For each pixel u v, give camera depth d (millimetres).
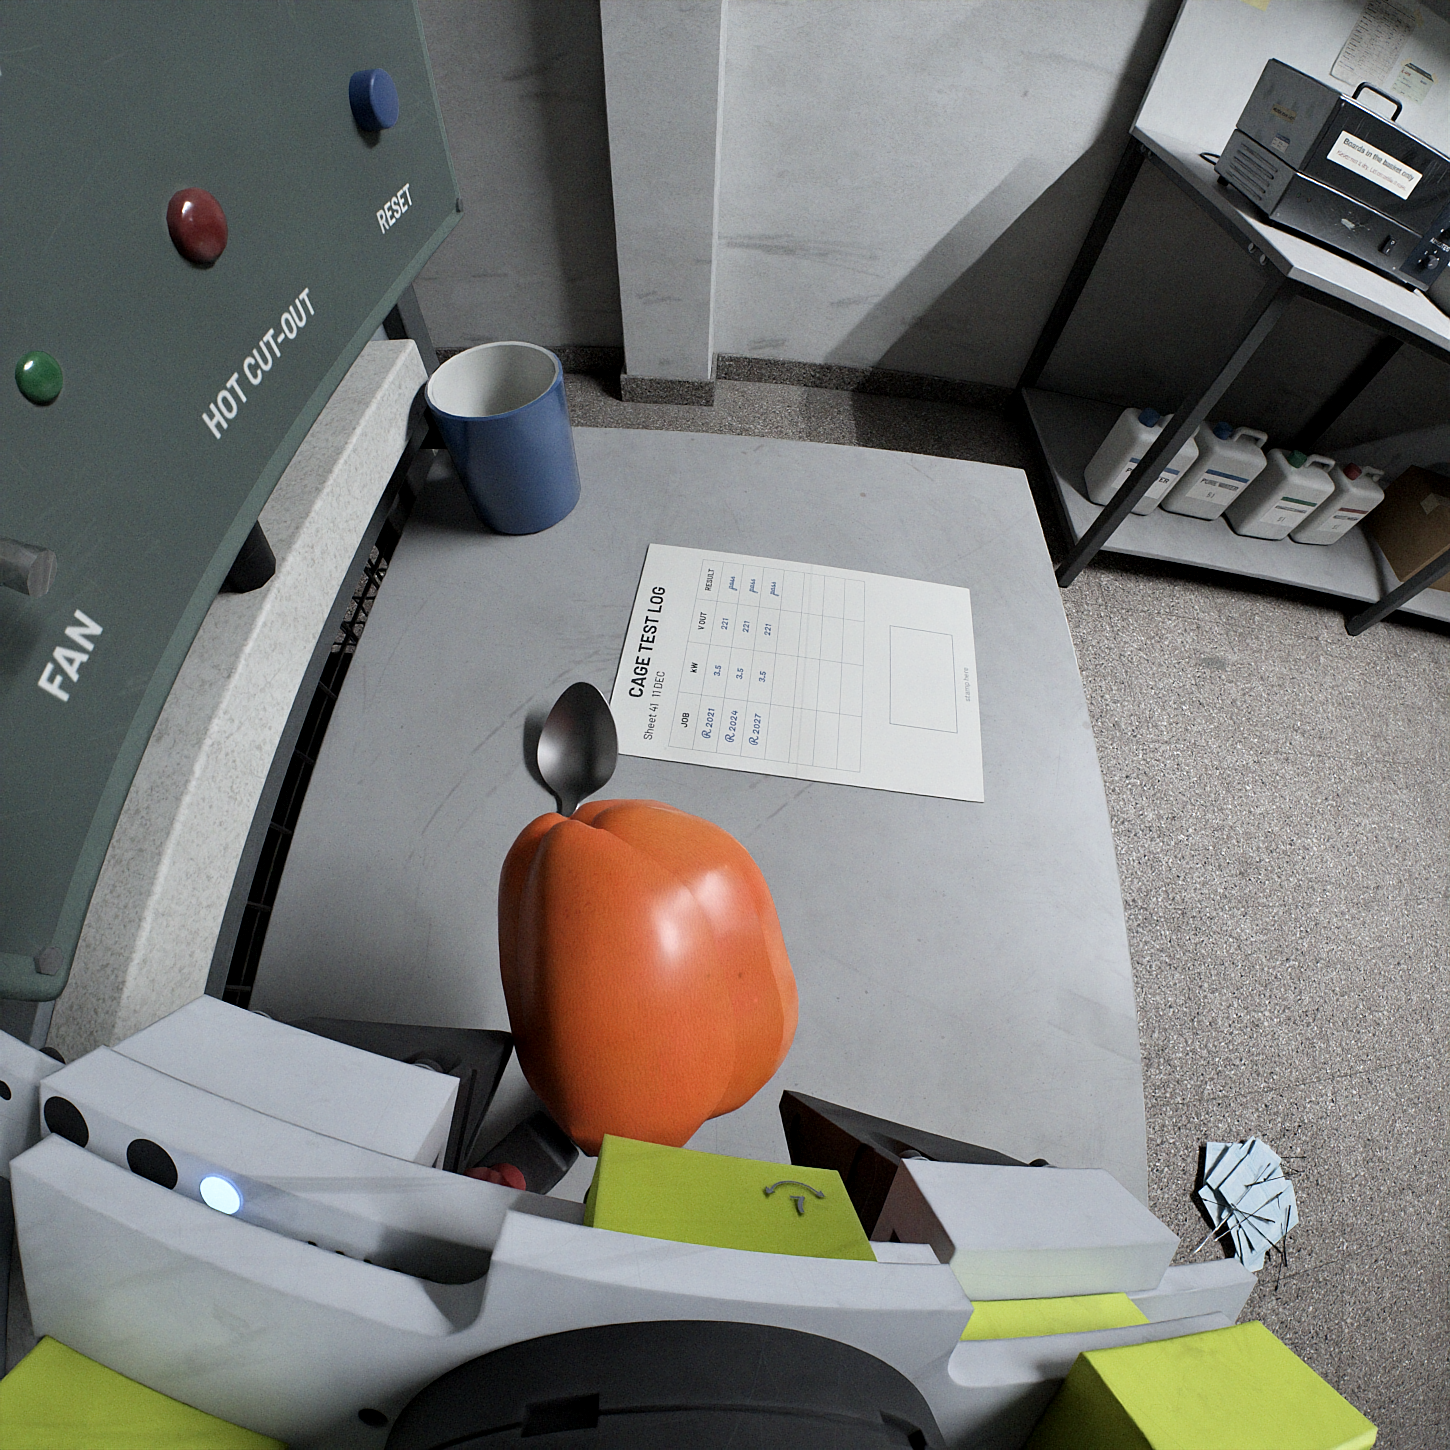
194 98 90
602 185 1281
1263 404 1587
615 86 978
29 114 57
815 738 326
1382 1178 866
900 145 1147
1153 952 1095
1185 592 1511
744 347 1698
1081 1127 246
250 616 221
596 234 1400
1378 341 1279
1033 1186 82
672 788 313
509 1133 217
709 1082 119
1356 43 637
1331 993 1049
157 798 187
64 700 96
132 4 64
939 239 1344
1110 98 960
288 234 135
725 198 1304
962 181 1202
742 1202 55
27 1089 53
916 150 1153
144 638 116
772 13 918
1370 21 586
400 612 354
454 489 400
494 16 918
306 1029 83
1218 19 710
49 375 79
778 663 346
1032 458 1707
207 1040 67
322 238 149
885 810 312
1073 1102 251
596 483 404
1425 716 1382
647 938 117
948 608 368
